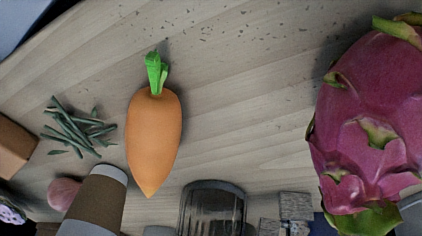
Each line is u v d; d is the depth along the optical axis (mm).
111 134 243
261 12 142
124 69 182
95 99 208
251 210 343
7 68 190
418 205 268
